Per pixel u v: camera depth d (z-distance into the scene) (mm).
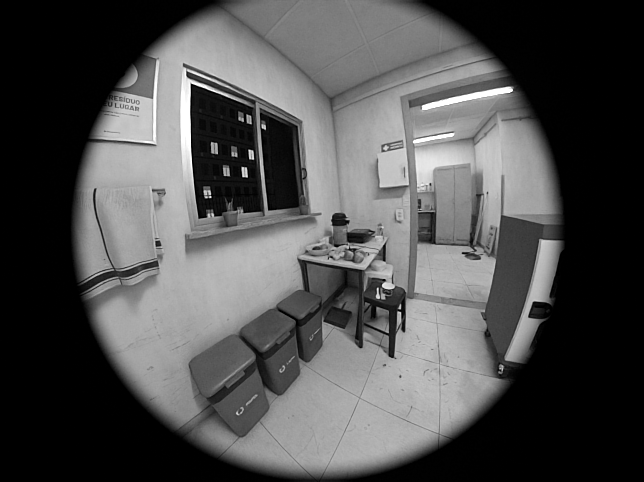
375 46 990
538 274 457
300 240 1313
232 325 800
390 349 947
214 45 610
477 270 1858
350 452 456
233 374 517
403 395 675
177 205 591
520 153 1597
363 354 1013
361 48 1015
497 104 1511
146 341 456
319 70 1265
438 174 3028
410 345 1009
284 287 1159
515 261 629
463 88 971
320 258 1171
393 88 1300
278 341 713
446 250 2862
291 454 461
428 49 952
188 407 532
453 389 622
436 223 3236
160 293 526
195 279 655
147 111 442
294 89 1189
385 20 755
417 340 1038
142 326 453
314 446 493
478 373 653
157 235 506
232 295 813
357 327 1149
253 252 938
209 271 714
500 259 797
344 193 1884
